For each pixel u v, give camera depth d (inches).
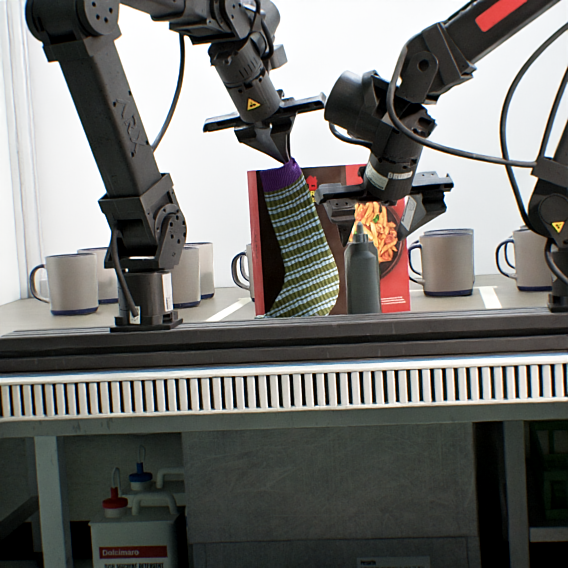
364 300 63.99
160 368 57.04
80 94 55.75
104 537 110.98
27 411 56.71
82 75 55.14
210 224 96.05
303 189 69.80
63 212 97.42
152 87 95.68
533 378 53.73
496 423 124.21
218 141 95.41
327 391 55.03
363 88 57.05
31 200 96.03
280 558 107.45
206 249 87.19
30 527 133.84
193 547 108.33
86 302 82.45
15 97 95.84
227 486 105.51
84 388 56.30
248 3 64.65
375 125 56.93
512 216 93.15
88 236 97.34
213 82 95.06
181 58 64.58
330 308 69.45
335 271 70.06
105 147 56.65
